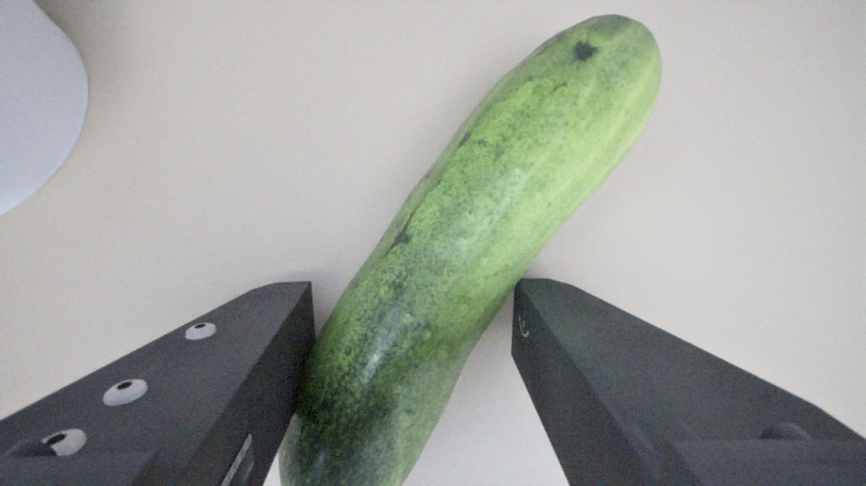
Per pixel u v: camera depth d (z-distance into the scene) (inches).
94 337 5.04
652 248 5.78
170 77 5.92
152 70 5.92
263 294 4.23
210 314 3.78
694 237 5.87
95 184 5.48
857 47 6.85
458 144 4.42
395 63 6.21
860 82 6.69
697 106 6.38
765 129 6.36
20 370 4.90
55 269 5.20
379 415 3.64
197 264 5.32
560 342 3.23
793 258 5.89
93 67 5.87
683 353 3.08
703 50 6.64
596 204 5.89
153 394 2.63
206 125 5.78
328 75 6.09
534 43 6.46
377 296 3.90
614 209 5.89
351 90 6.06
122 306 5.14
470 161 4.21
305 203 5.61
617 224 5.84
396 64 6.21
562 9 6.64
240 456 2.66
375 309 3.84
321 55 6.16
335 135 5.87
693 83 6.48
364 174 5.76
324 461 3.58
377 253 4.34
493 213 4.03
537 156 4.07
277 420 3.42
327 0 6.39
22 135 4.83
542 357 3.67
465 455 5.00
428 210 4.17
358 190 5.70
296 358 3.99
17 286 5.12
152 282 5.24
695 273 5.74
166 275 5.27
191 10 6.20
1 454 2.15
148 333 5.09
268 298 4.12
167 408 2.49
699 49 6.64
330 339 3.97
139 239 5.35
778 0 6.98
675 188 6.03
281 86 6.00
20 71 4.61
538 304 3.94
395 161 5.84
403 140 5.92
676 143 6.20
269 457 3.22
